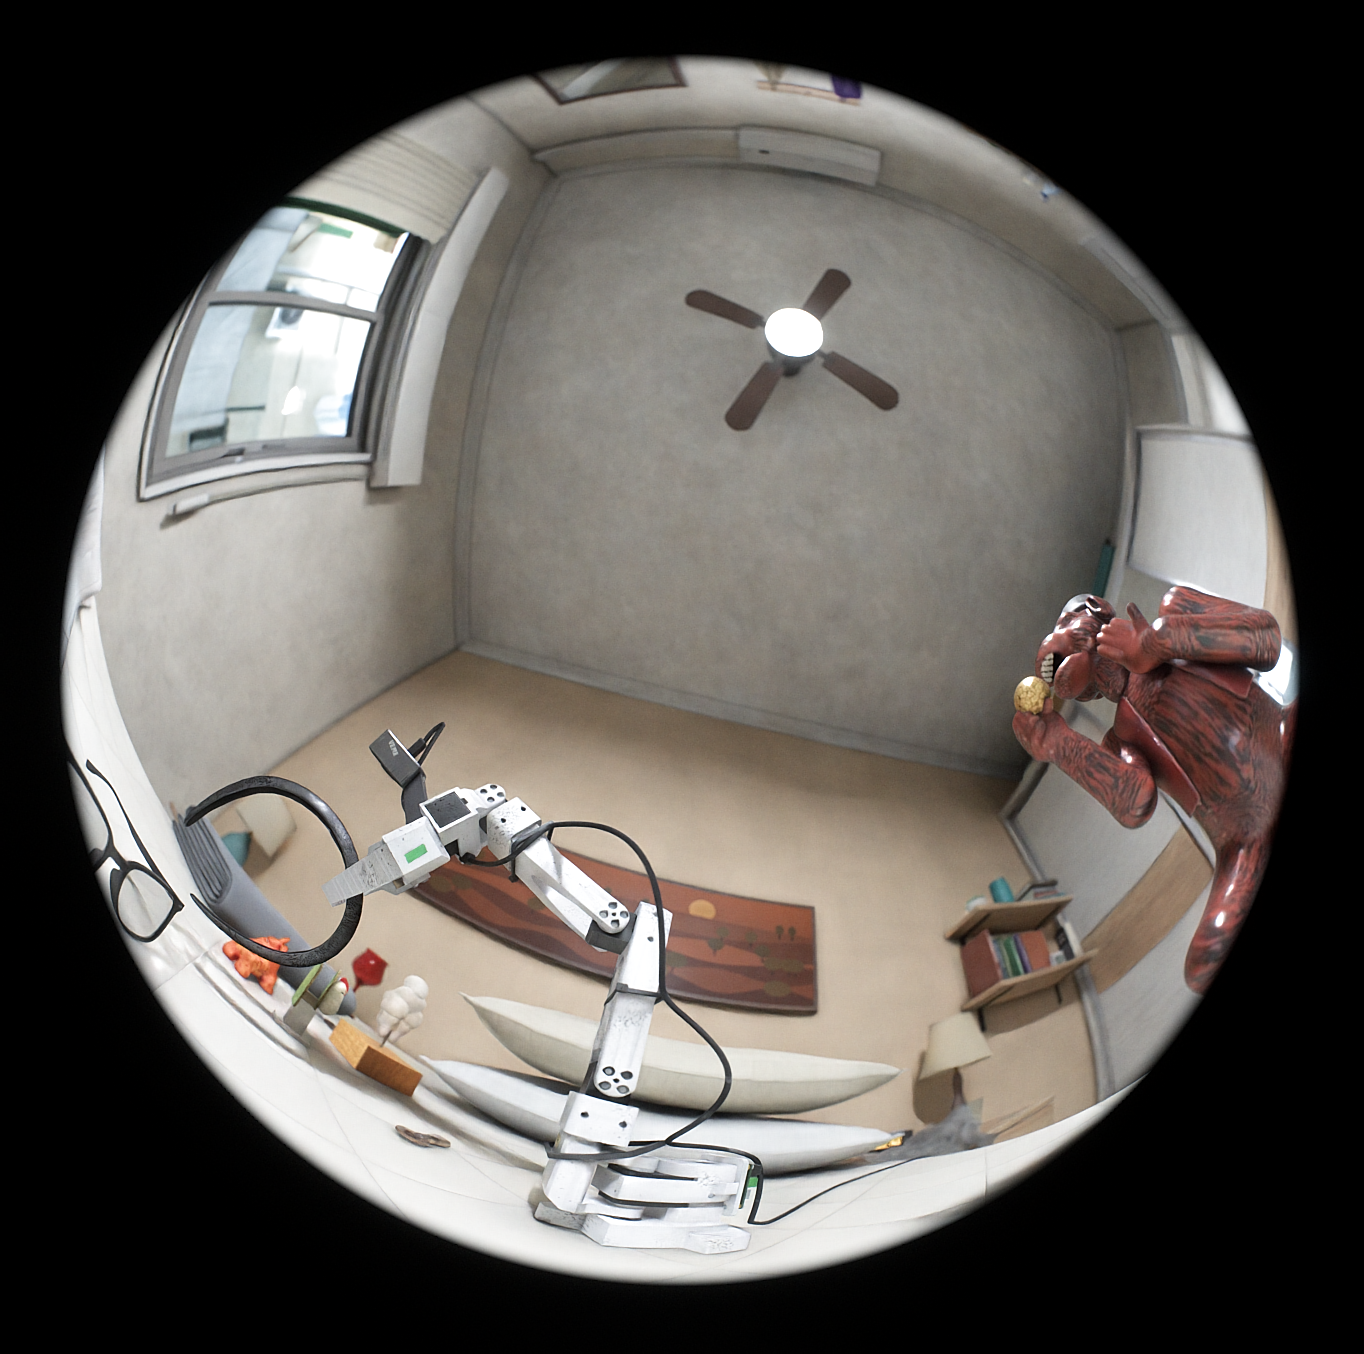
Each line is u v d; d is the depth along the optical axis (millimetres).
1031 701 141
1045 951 694
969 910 967
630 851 1263
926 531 1655
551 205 1045
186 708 522
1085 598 162
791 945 956
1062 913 884
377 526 1430
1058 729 126
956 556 1662
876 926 1043
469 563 2198
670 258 1253
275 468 735
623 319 1468
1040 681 141
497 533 2089
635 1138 212
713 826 1445
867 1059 581
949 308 1056
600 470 1851
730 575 1961
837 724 2177
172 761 426
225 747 728
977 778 1995
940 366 1256
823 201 859
